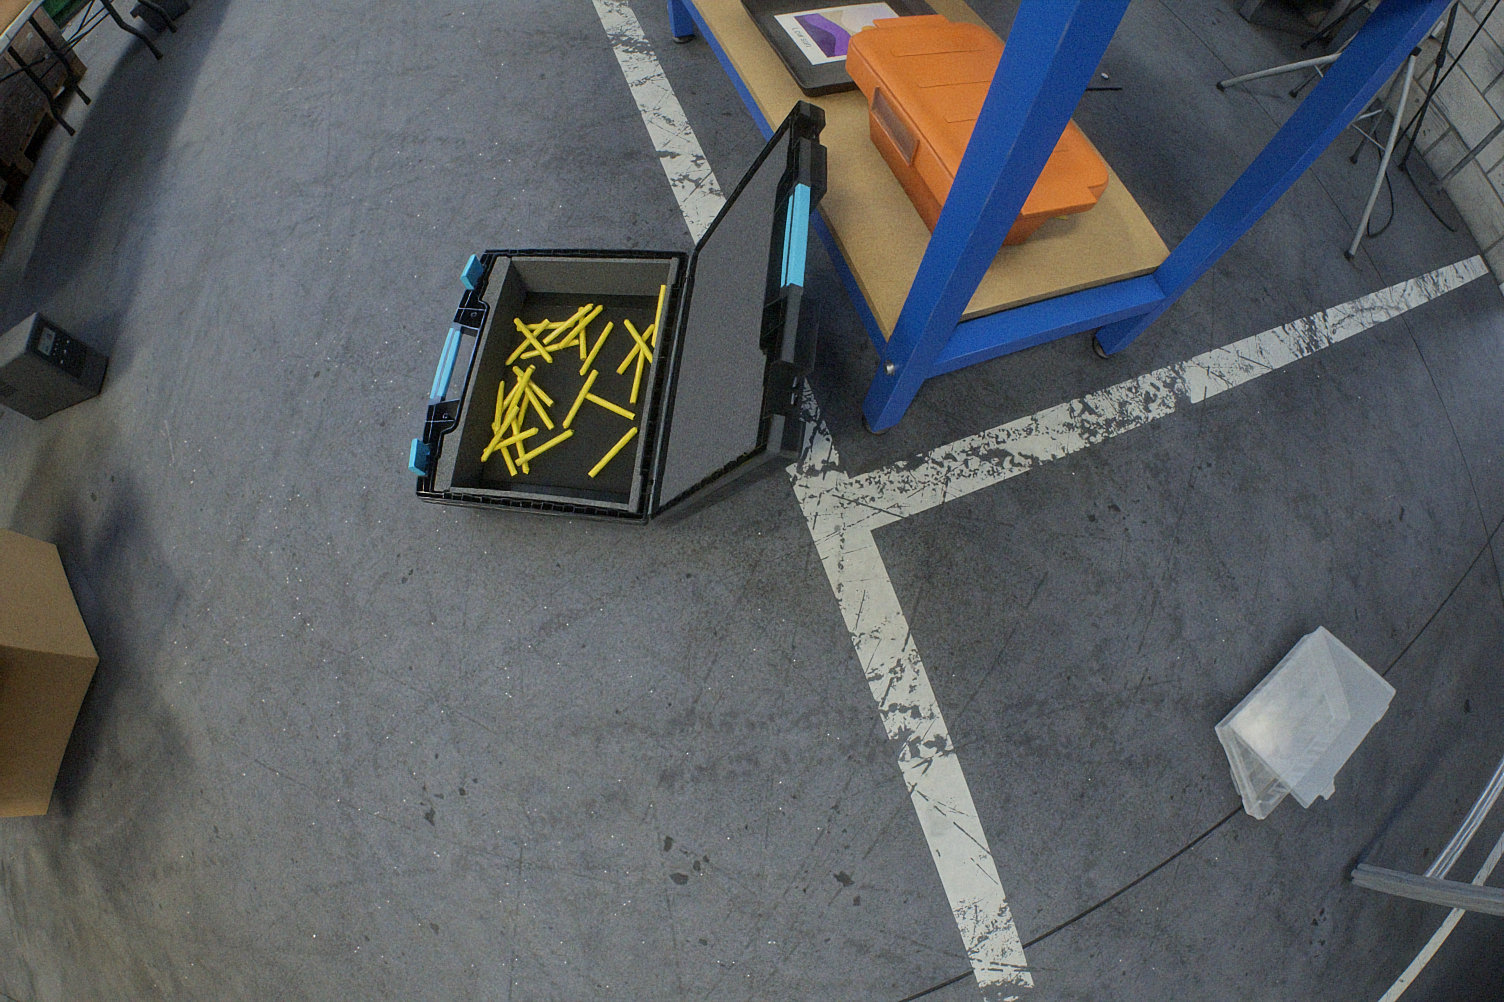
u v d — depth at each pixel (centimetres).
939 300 51.9
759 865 71.8
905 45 58.5
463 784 73.4
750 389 52.8
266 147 103.9
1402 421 90.0
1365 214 91.4
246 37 121.2
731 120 101.2
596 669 77.8
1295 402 89.6
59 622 67.5
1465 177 104.3
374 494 83.1
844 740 76.0
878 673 78.1
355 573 80.1
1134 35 116.7
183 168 104.8
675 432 72.9
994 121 33.7
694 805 73.7
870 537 82.5
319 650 77.1
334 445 85.0
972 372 88.8
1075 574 81.5
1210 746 74.9
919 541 82.5
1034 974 67.0
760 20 79.6
